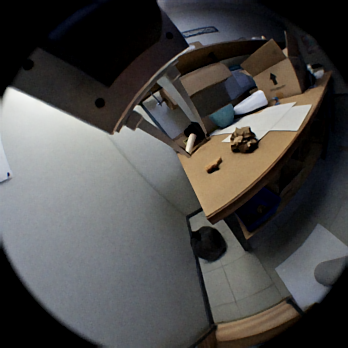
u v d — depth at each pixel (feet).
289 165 1.301
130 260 0.884
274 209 1.251
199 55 1.119
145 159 2.769
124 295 0.416
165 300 0.628
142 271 0.868
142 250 1.182
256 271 0.981
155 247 1.451
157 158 2.801
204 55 1.155
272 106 0.892
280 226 1.336
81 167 1.074
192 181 0.862
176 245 1.990
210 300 0.917
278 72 0.518
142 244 1.279
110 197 1.371
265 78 0.818
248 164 0.524
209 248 1.677
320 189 0.801
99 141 1.829
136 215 1.668
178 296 0.795
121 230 1.149
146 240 1.418
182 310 0.554
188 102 0.289
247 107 1.231
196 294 1.003
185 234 2.773
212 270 1.630
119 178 1.891
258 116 0.964
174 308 0.548
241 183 0.461
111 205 1.291
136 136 2.465
